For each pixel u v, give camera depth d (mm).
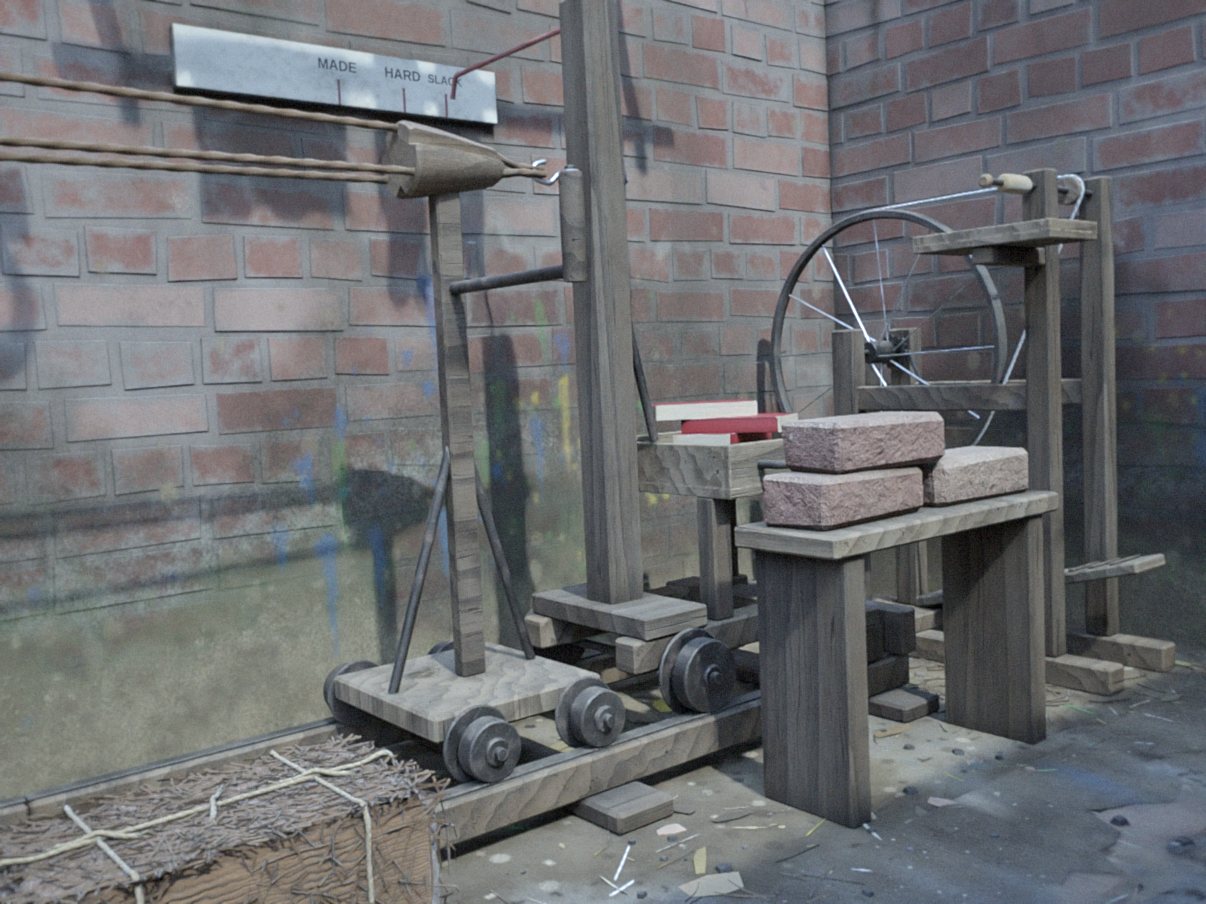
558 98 2312
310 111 1972
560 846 1447
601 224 1760
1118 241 2303
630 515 1814
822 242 2510
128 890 868
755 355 2708
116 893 863
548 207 2302
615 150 1774
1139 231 2268
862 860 1368
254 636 1929
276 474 1947
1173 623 2276
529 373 2281
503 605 2255
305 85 1941
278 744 1666
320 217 1986
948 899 1263
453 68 2127
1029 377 2026
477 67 2023
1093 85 2318
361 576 2055
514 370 2263
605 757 1547
